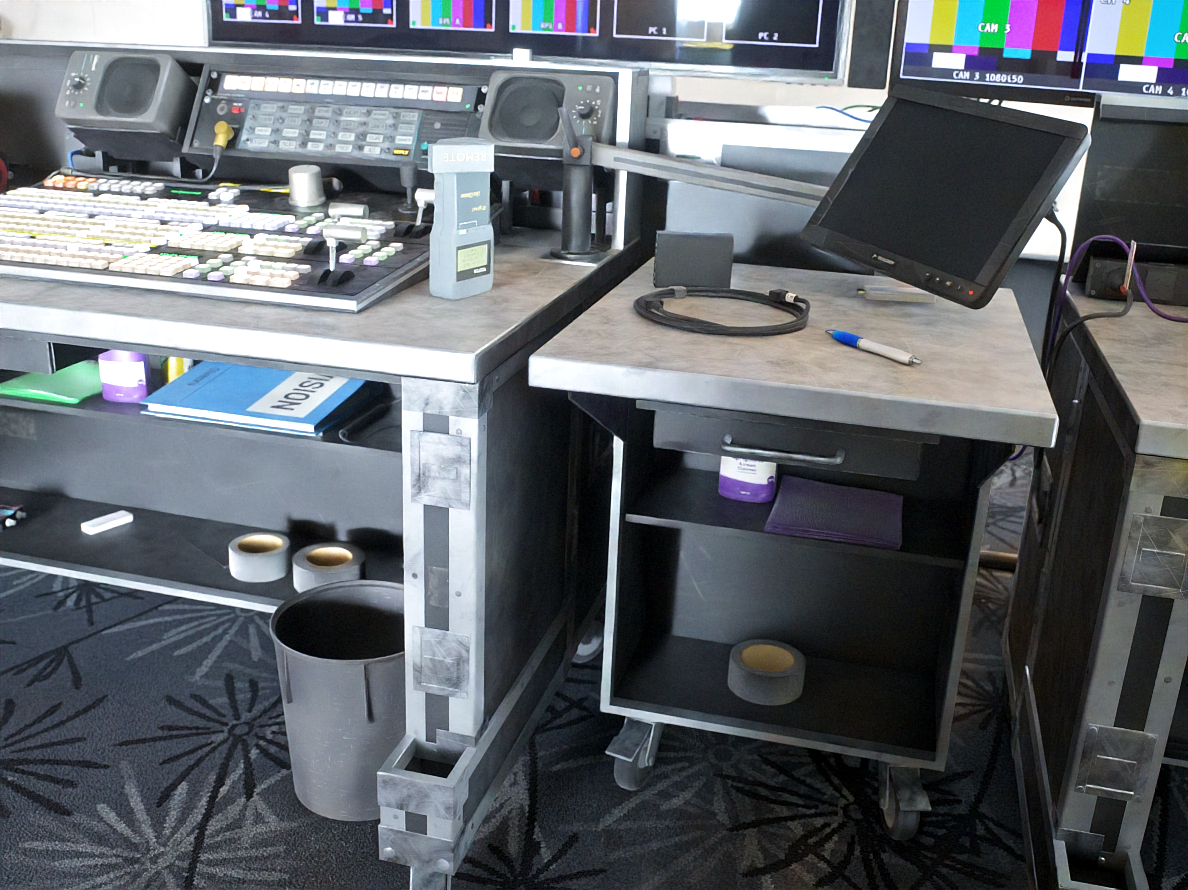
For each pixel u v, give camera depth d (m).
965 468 1.717
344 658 1.792
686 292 1.488
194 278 1.391
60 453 2.316
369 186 1.895
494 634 1.436
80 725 1.845
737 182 1.623
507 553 1.448
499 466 1.373
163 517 2.270
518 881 1.556
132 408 1.974
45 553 2.097
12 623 2.137
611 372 1.178
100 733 1.827
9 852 1.557
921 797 1.608
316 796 1.654
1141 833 1.257
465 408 1.269
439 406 1.276
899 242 1.443
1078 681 1.289
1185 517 1.145
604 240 1.817
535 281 1.540
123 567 2.060
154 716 1.879
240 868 1.553
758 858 1.620
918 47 1.969
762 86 3.608
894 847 1.653
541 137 1.704
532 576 1.573
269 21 2.268
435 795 1.340
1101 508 1.286
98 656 2.044
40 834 1.595
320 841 1.613
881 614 1.820
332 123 1.843
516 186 1.846
